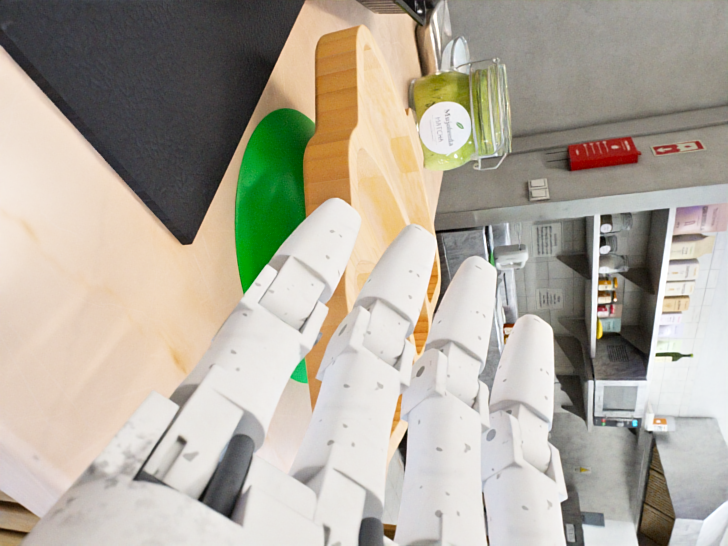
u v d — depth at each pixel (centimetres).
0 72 10.9
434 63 57.3
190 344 16.3
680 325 300.1
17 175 11.1
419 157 29.2
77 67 12.3
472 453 8.5
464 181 239.8
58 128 12.2
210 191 17.2
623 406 317.7
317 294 9.0
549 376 11.4
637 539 475.6
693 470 342.0
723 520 342.9
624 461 427.0
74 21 12.4
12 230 10.9
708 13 208.0
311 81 27.3
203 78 17.3
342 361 8.5
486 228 226.0
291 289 8.6
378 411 7.8
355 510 6.2
